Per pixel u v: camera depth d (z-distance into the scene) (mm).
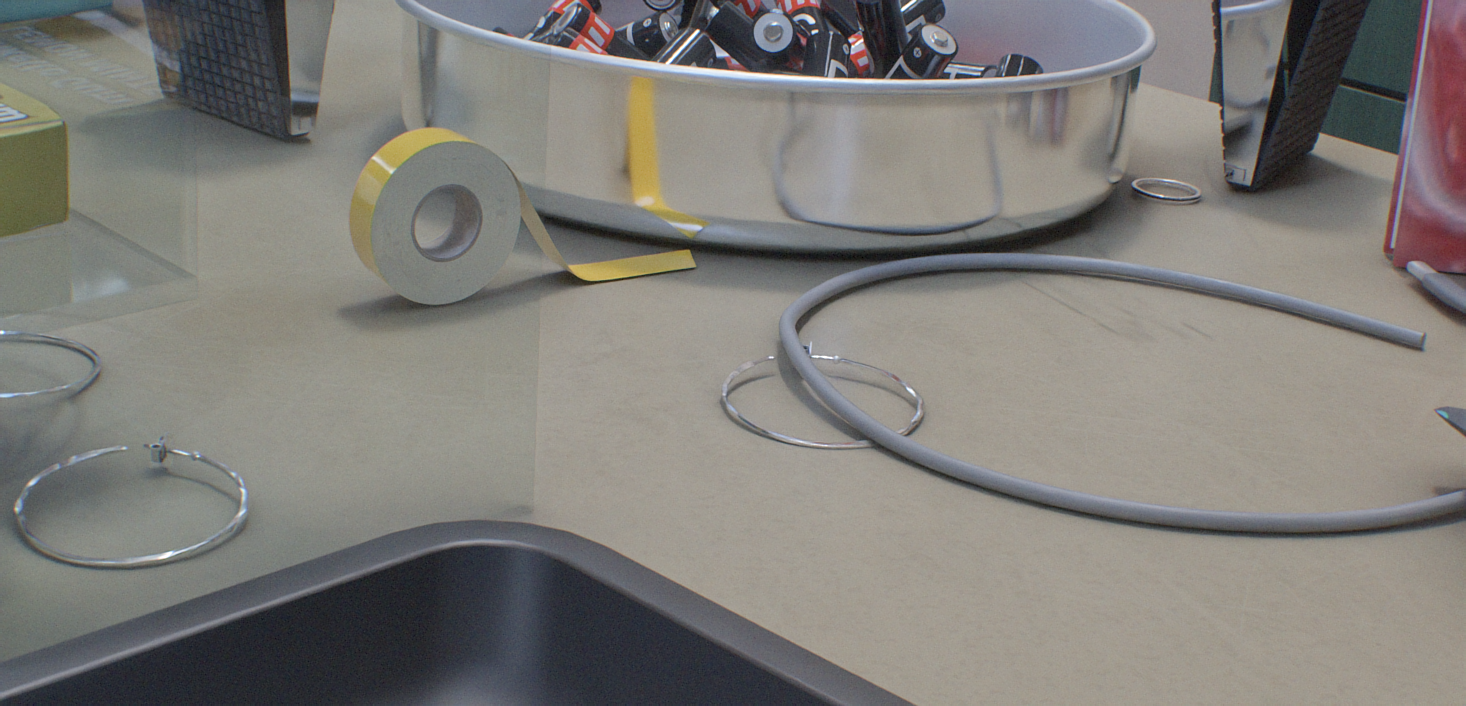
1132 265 558
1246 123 645
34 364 449
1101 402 473
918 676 348
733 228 547
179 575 362
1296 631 372
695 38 590
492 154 496
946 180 551
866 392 469
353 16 811
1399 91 1838
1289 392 488
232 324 481
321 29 623
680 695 306
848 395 466
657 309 511
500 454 422
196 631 294
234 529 381
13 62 711
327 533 382
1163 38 2440
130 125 640
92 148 613
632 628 314
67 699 278
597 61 536
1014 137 557
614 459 424
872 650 355
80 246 526
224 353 463
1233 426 465
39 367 447
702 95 534
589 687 317
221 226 549
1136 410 470
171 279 507
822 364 483
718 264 547
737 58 683
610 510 401
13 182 340
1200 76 2413
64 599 350
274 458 412
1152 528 410
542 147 557
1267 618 376
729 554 387
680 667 307
